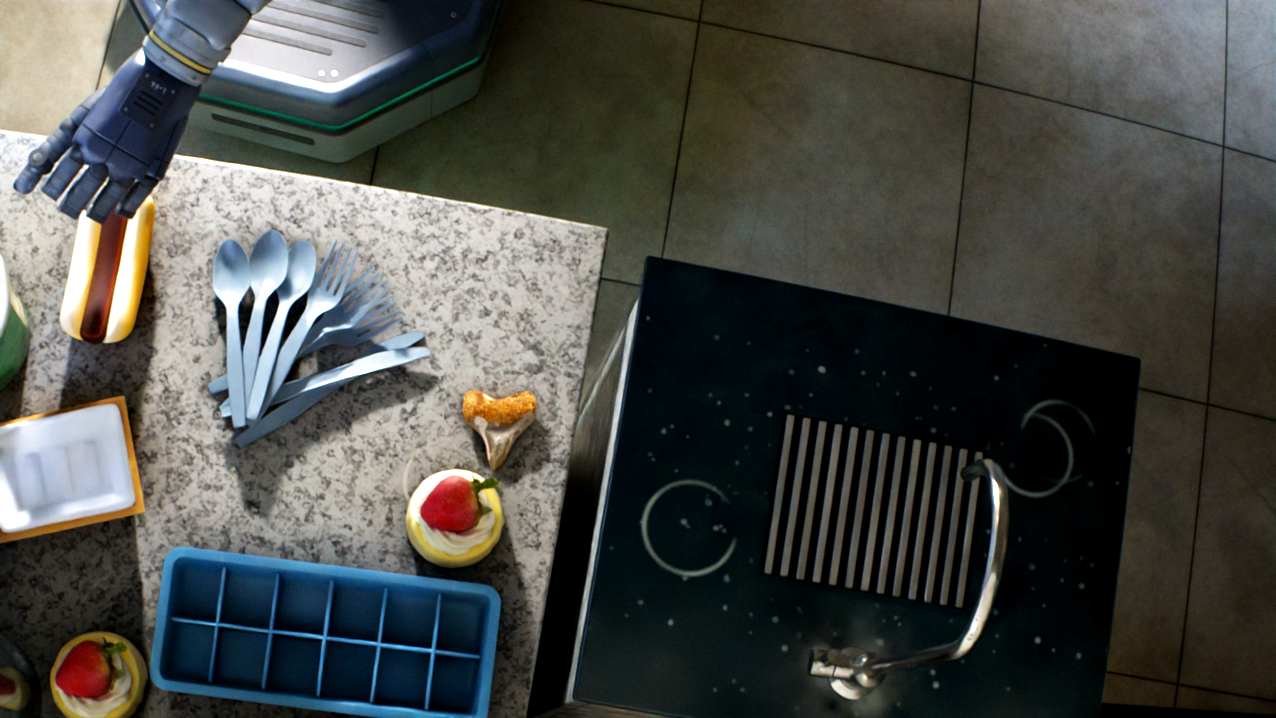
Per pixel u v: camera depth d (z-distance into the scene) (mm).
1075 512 1409
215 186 1486
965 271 2391
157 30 1312
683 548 1388
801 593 1389
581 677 1372
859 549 1436
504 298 1488
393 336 1479
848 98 2411
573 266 1494
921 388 1414
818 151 2399
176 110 1335
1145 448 2376
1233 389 2395
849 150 2402
